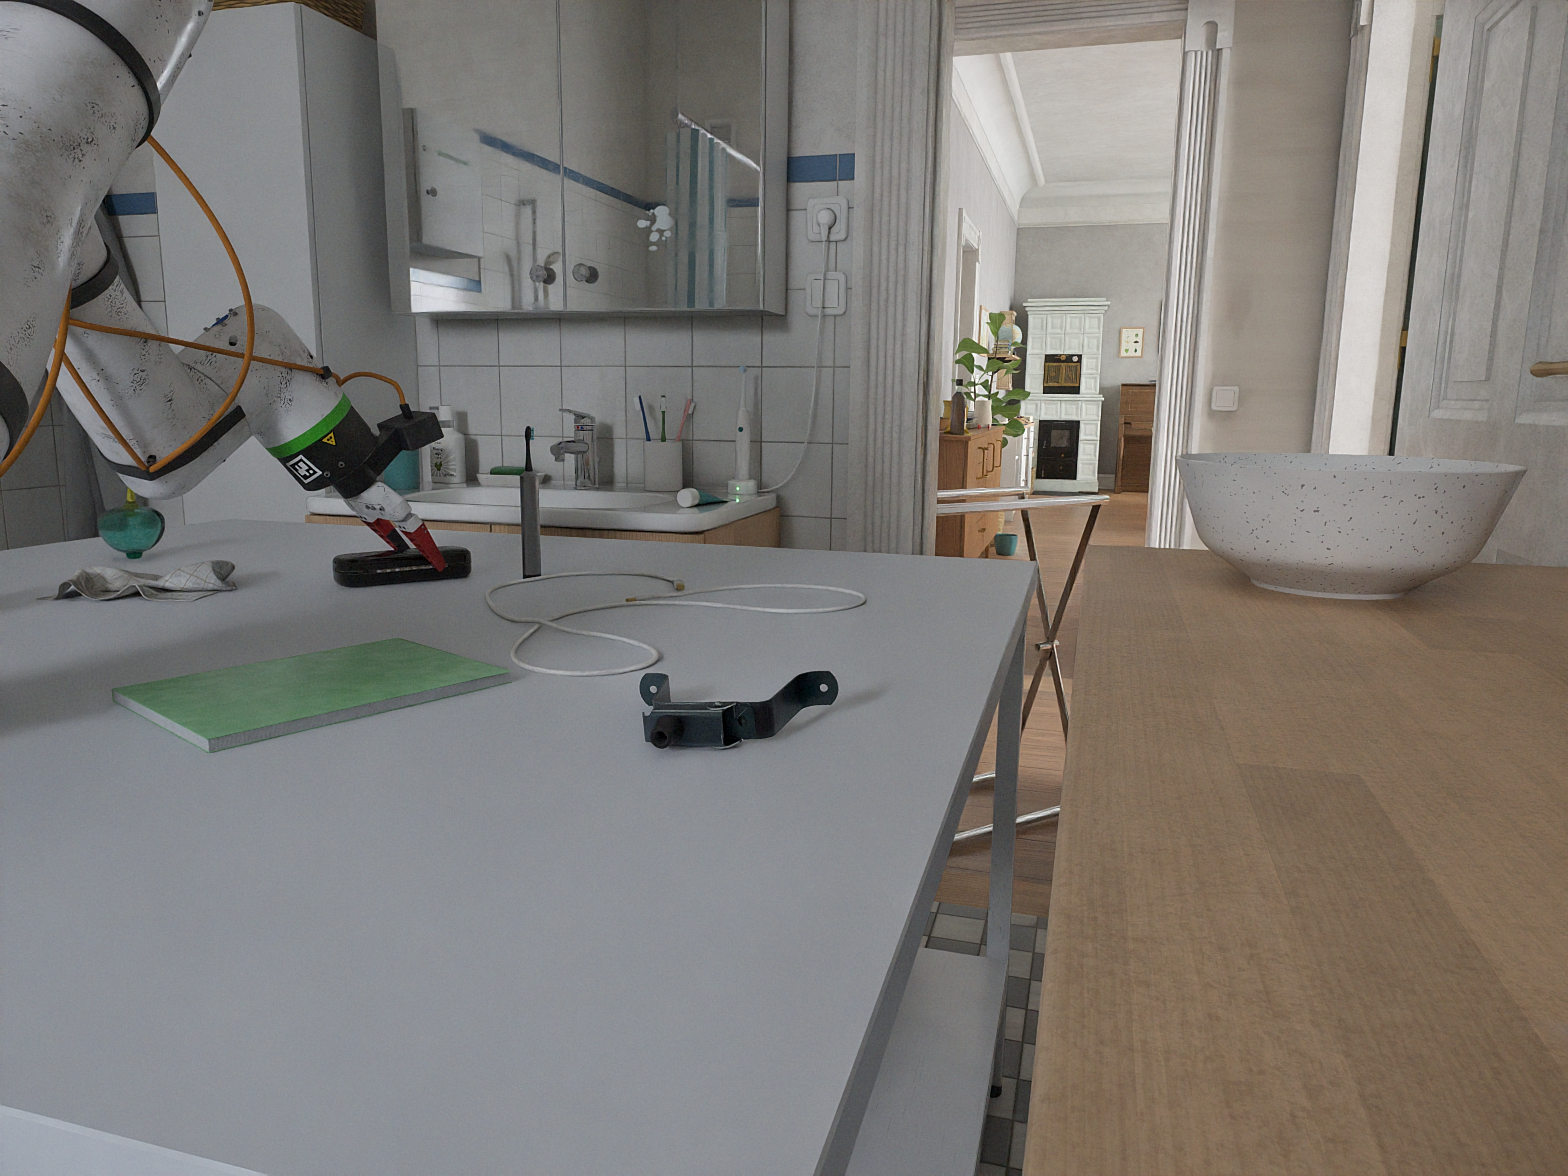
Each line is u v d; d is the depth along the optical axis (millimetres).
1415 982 268
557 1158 319
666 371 2197
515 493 2184
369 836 548
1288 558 765
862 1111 380
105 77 632
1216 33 3322
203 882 495
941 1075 1294
